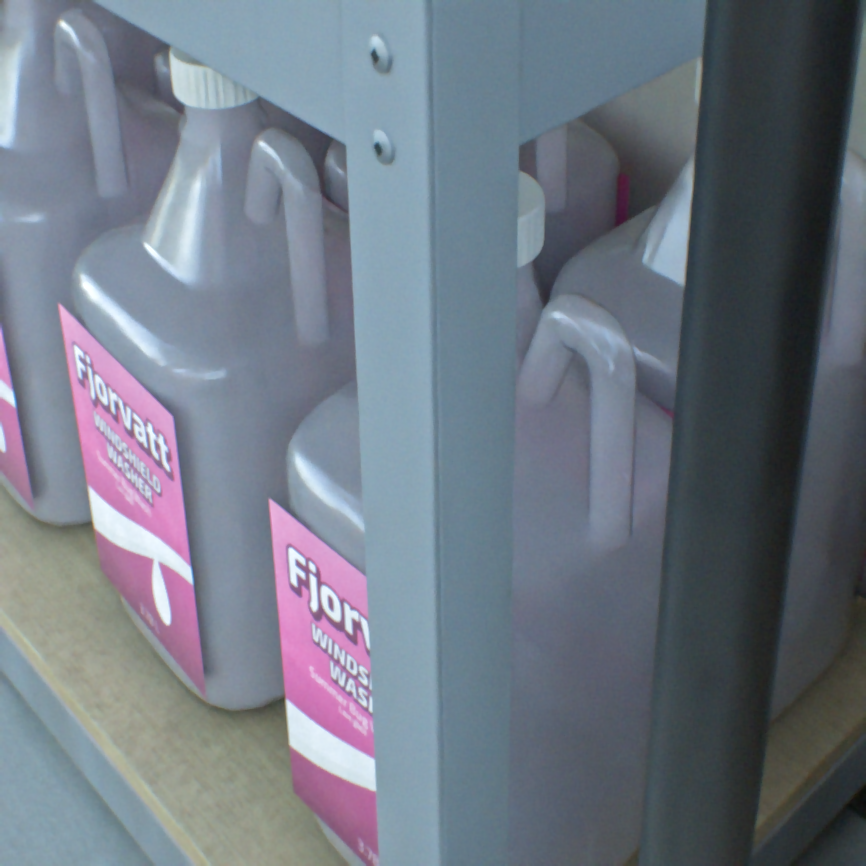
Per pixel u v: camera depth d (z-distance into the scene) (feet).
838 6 0.854
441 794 1.548
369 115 1.233
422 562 1.409
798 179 0.903
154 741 2.454
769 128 0.888
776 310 0.946
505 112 1.239
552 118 1.302
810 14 0.850
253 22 1.348
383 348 1.338
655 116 2.857
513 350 1.365
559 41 1.272
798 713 2.468
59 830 2.749
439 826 1.569
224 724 2.480
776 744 2.415
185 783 2.380
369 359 1.363
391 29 1.170
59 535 2.888
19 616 2.706
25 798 2.812
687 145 2.815
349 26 1.214
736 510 1.025
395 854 1.676
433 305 1.259
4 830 2.753
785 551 1.059
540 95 1.279
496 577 1.479
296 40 1.301
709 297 0.963
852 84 0.909
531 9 1.232
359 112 1.243
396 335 1.313
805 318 0.958
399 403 1.347
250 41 1.363
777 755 2.397
